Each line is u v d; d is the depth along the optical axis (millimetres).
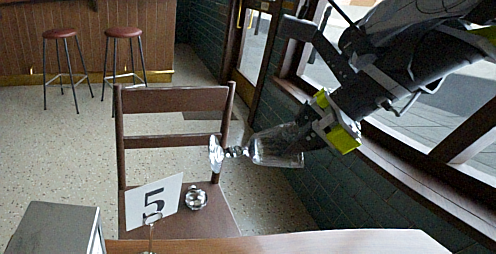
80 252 257
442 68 224
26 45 2728
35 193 1498
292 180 1461
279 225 1234
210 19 3154
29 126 2184
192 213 807
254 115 2009
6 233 1243
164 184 263
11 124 2222
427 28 223
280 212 1307
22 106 2532
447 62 220
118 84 736
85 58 2810
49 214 301
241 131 2038
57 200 1451
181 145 839
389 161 841
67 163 1743
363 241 385
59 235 275
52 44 2721
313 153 1265
